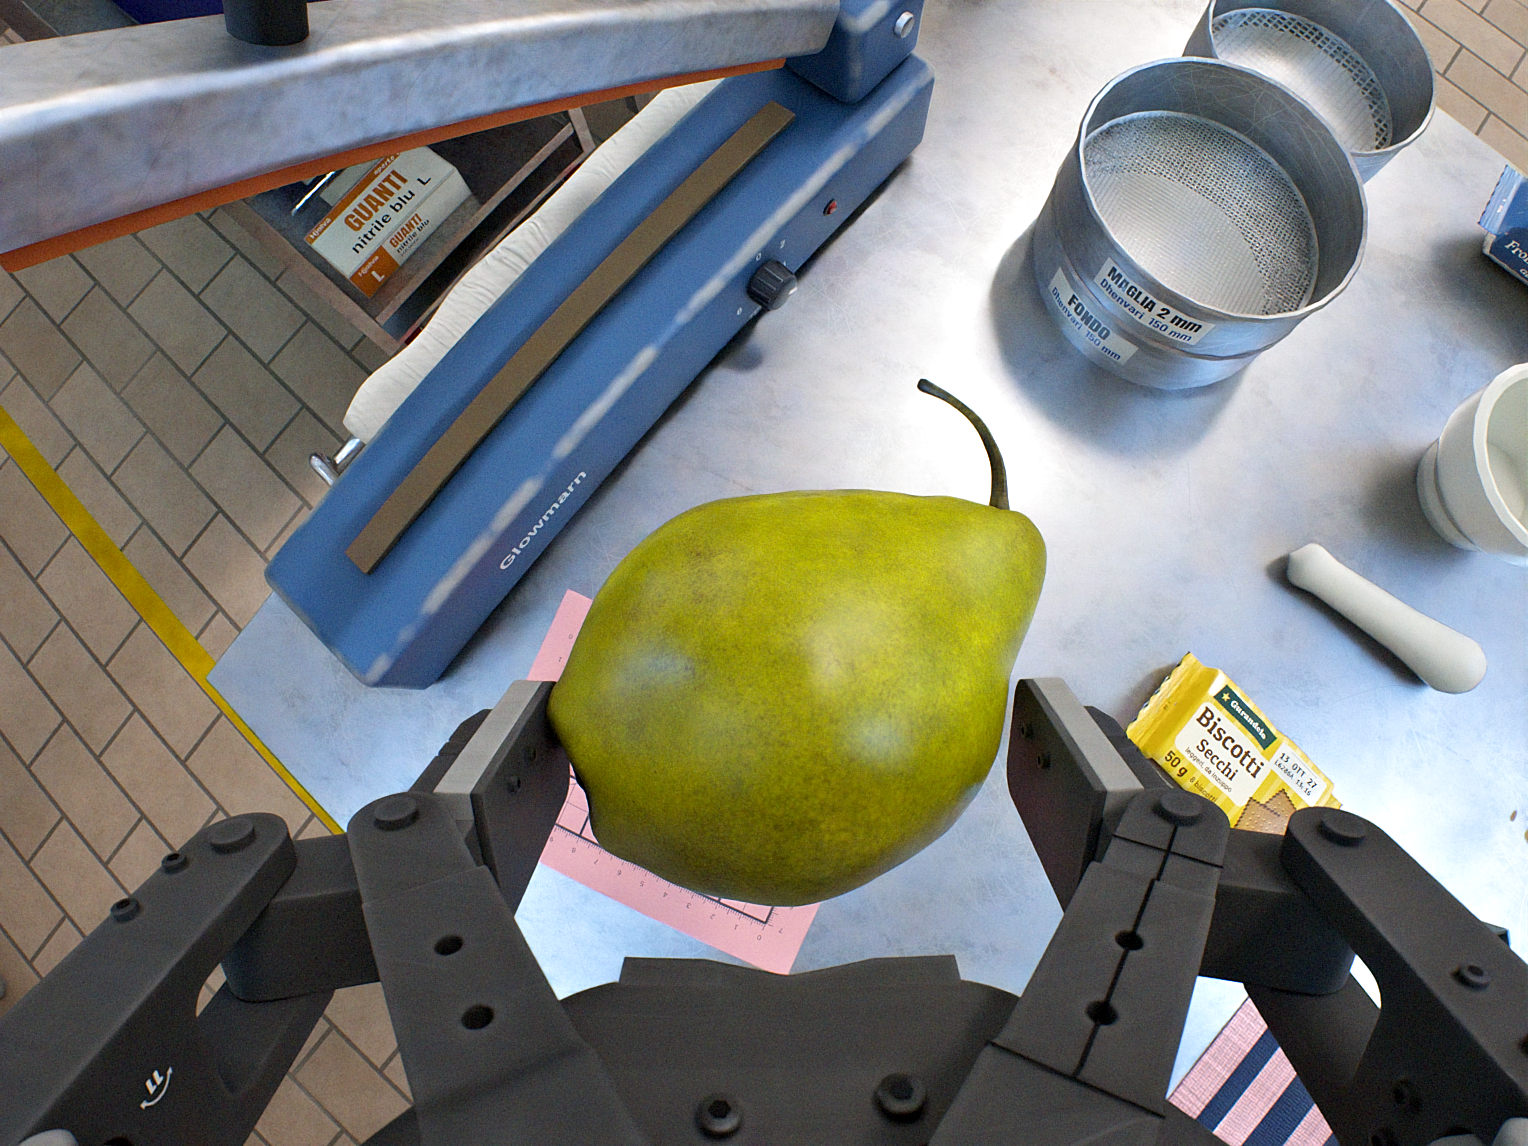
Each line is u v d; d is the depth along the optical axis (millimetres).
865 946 369
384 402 462
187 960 63
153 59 133
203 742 1225
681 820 104
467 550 332
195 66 136
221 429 1318
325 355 1337
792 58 355
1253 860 84
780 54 300
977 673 114
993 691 116
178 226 1394
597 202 359
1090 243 346
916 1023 61
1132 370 397
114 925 65
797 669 103
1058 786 107
